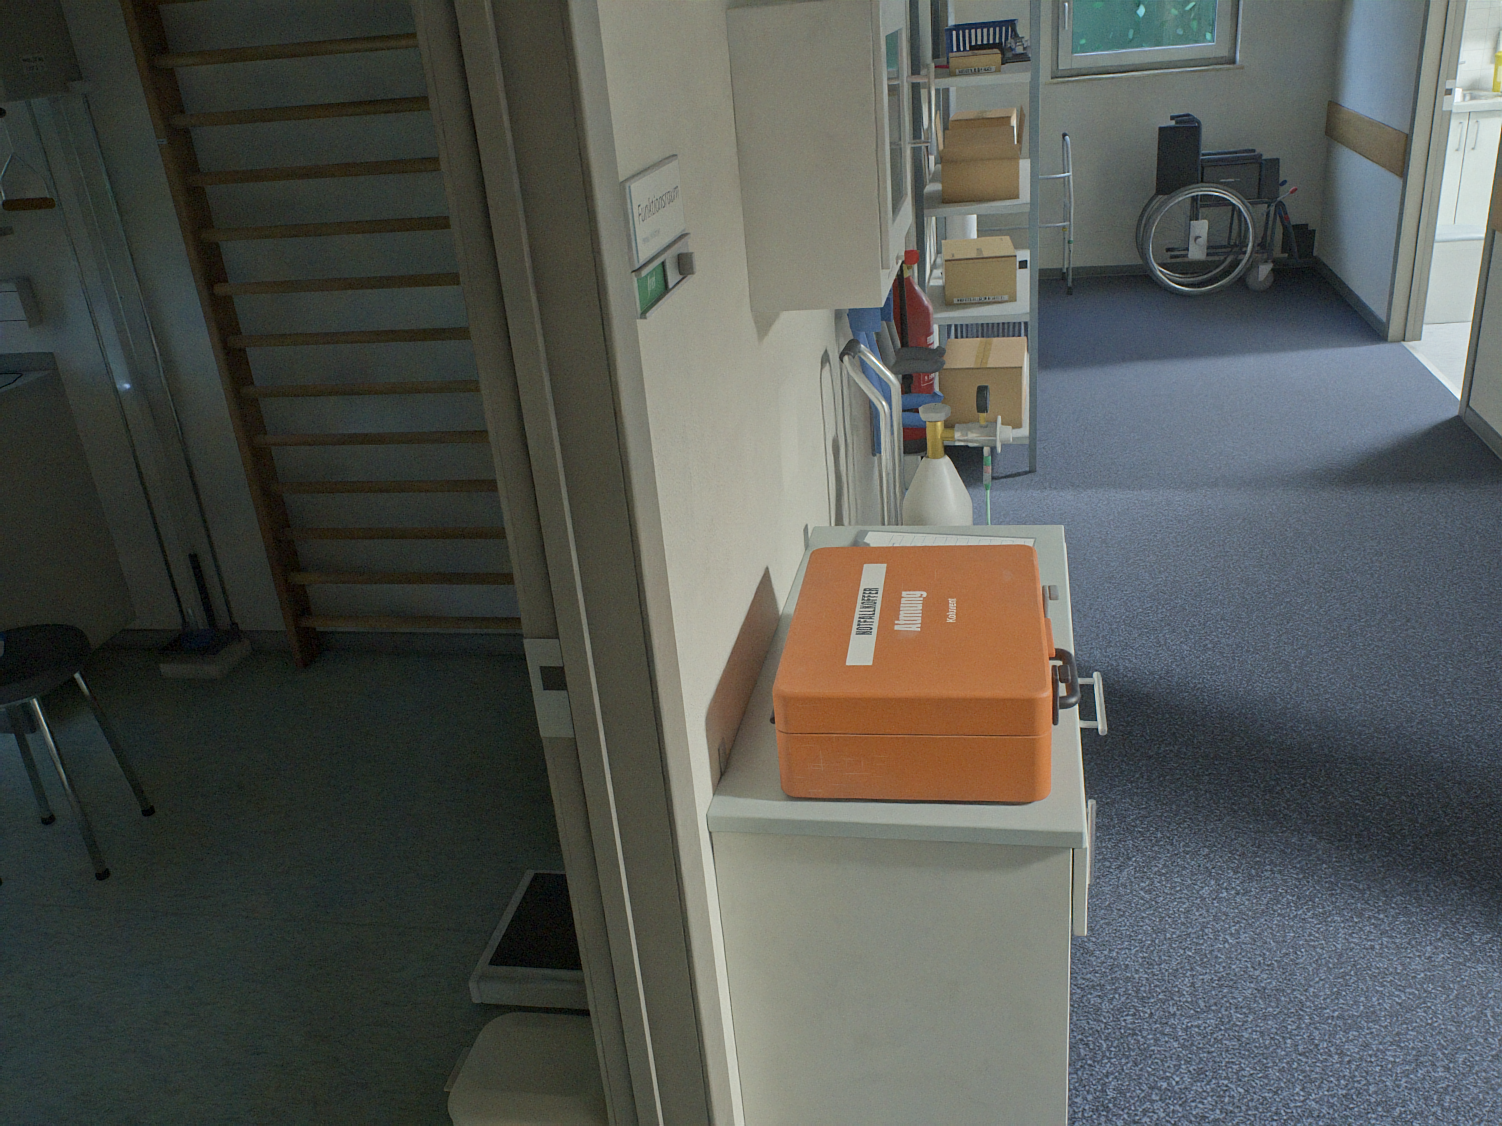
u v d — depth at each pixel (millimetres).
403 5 3081
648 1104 1586
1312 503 4302
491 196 1144
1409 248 5739
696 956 1493
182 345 3579
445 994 2489
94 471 3811
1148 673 3374
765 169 1756
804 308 1826
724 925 1665
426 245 3321
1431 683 3215
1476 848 2629
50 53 3192
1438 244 5962
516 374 1211
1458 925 2431
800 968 1671
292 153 3287
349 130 3233
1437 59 5418
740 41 1694
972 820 1525
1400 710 3115
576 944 2464
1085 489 4588
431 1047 2364
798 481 2237
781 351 2077
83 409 3728
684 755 1438
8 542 3504
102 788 3294
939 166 5432
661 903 1465
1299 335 6145
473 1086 1796
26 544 3566
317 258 3394
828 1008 1690
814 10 1661
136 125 3335
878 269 1783
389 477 3630
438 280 3243
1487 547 3888
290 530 3654
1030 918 1569
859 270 1789
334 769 3281
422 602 3786
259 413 3575
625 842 1438
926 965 1630
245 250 3423
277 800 3171
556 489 1254
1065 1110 1686
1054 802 1545
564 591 1301
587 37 1116
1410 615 3543
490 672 3692
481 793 3121
